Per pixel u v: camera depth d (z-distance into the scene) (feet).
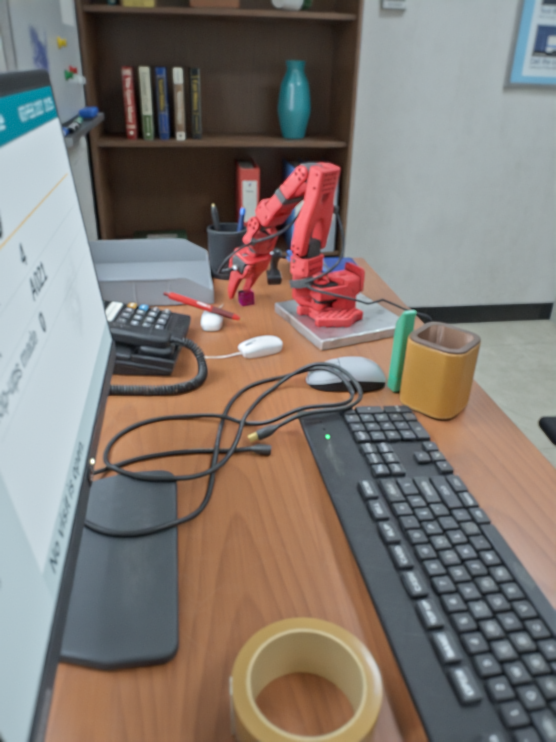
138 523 1.816
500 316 9.692
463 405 2.501
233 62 7.246
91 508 1.869
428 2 7.301
